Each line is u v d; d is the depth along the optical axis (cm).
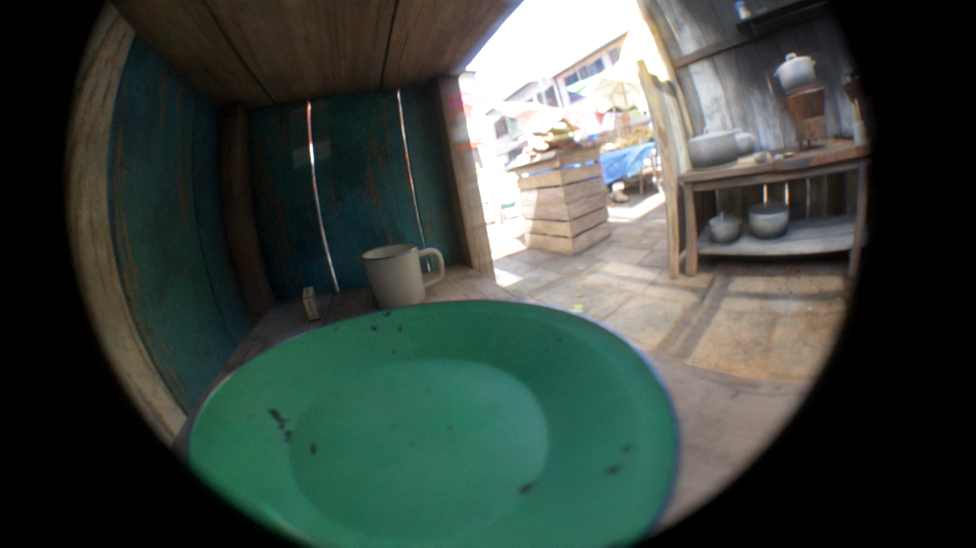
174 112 14.7
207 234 21.1
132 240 6.3
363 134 41.9
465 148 44.1
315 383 10.3
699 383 6.1
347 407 9.0
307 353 12.3
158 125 11.6
